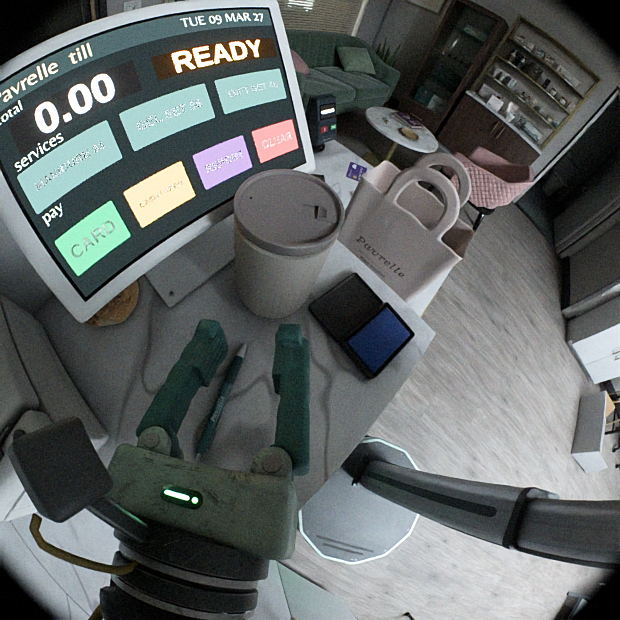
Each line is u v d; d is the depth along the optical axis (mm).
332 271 363
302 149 235
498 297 1739
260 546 69
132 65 98
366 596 800
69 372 229
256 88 169
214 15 109
